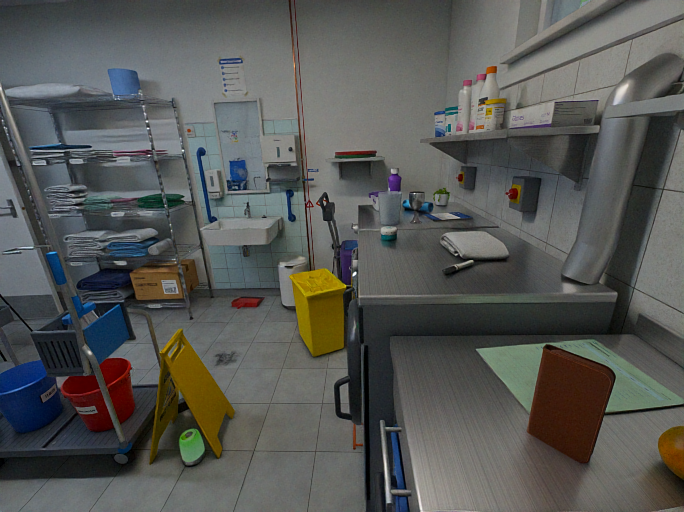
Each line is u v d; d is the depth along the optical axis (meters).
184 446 1.426
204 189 2.744
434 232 1.391
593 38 0.939
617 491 0.443
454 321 0.838
